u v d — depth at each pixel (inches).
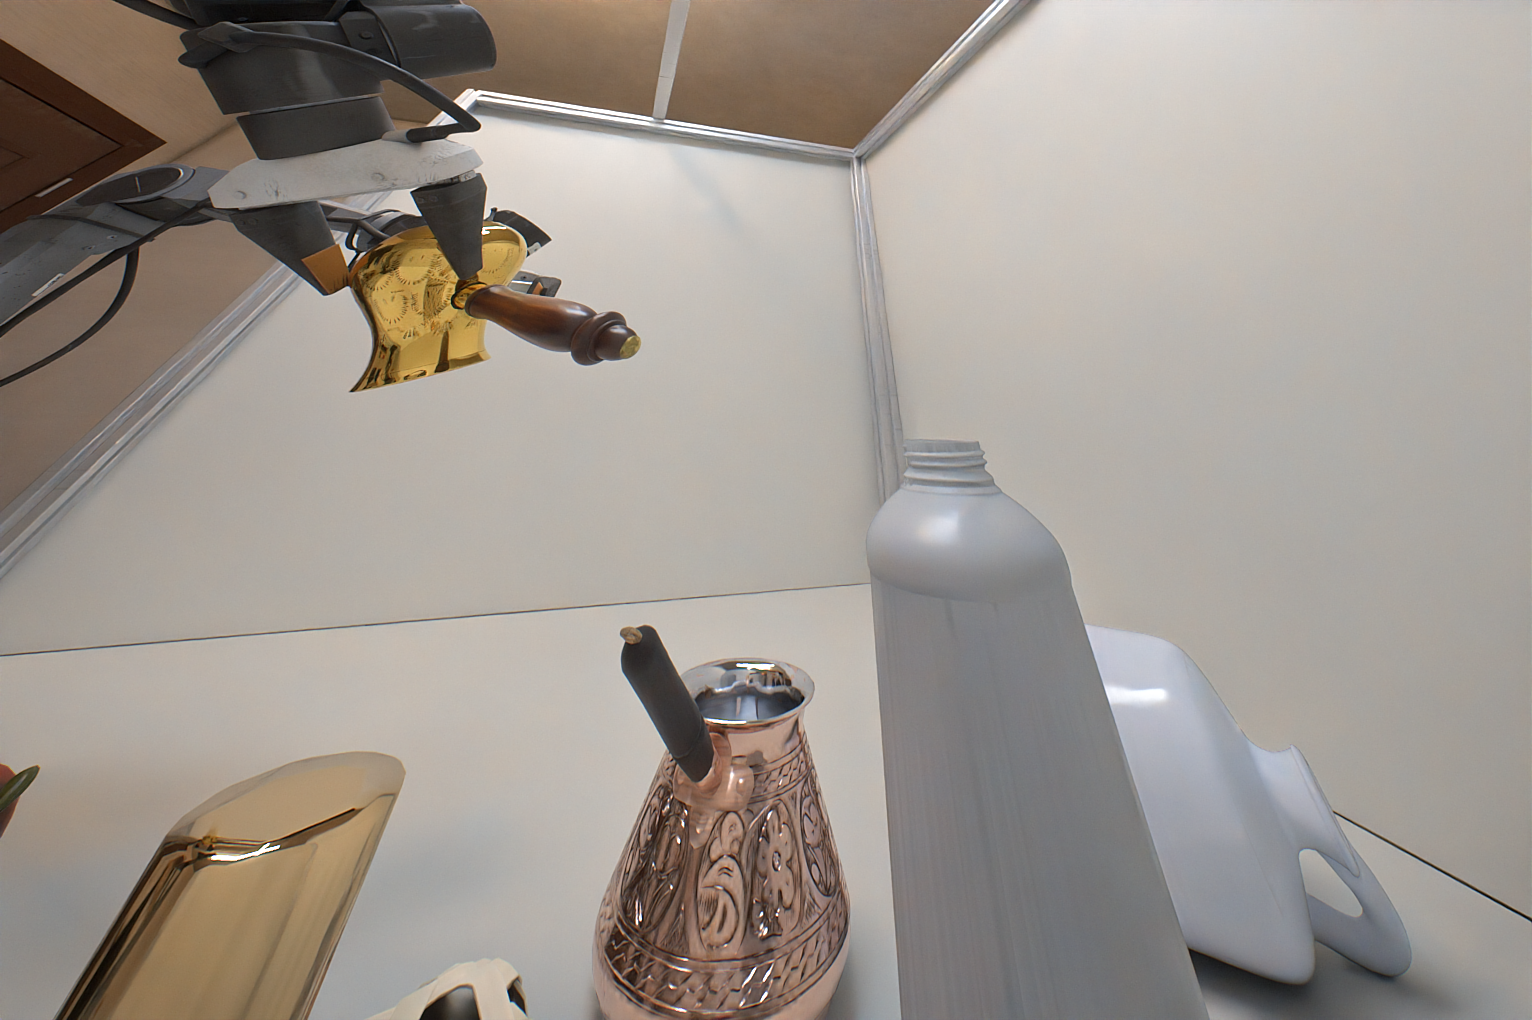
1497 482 10.17
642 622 20.13
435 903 8.59
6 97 53.83
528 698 14.73
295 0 8.76
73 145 61.10
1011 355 23.93
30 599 17.92
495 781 11.42
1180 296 17.31
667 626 19.78
